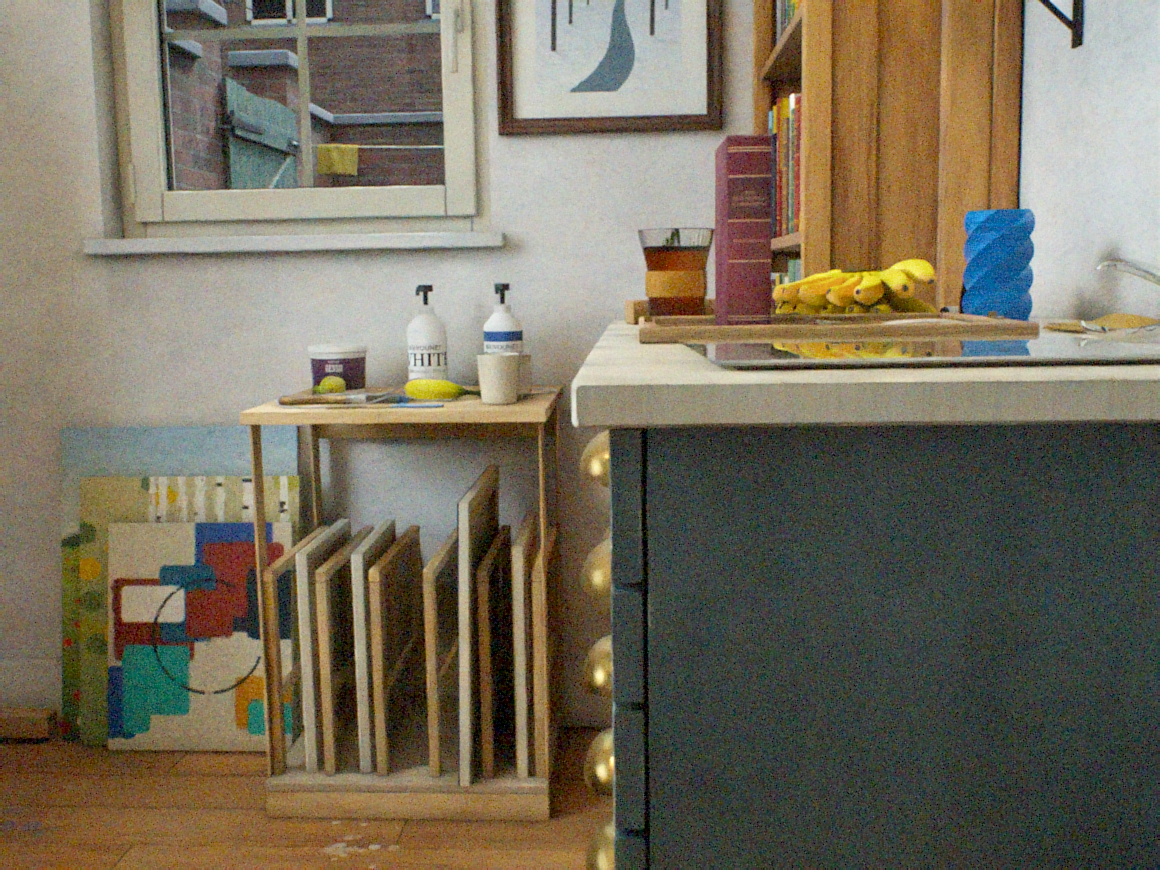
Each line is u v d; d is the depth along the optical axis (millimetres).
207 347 2381
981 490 658
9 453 2434
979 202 1532
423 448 2384
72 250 2369
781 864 693
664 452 664
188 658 2333
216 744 2325
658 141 2278
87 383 2404
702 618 676
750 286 1081
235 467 2378
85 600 2370
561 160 2293
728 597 674
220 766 2256
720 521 668
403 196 2381
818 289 1284
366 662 2034
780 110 1984
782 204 1925
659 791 691
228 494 2358
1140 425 648
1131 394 627
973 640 669
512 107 2269
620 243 2308
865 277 1290
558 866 1852
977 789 681
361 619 2023
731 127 2267
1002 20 1494
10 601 2477
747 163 1066
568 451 2369
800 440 659
